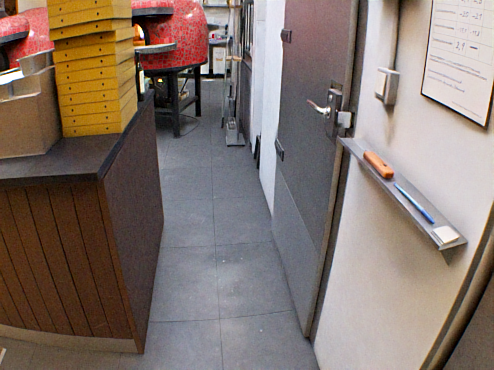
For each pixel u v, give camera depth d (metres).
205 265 1.932
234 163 3.268
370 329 0.869
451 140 0.521
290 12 1.543
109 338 1.278
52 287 1.094
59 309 1.150
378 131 0.827
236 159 3.358
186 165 3.181
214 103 5.412
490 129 0.407
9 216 0.929
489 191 0.416
